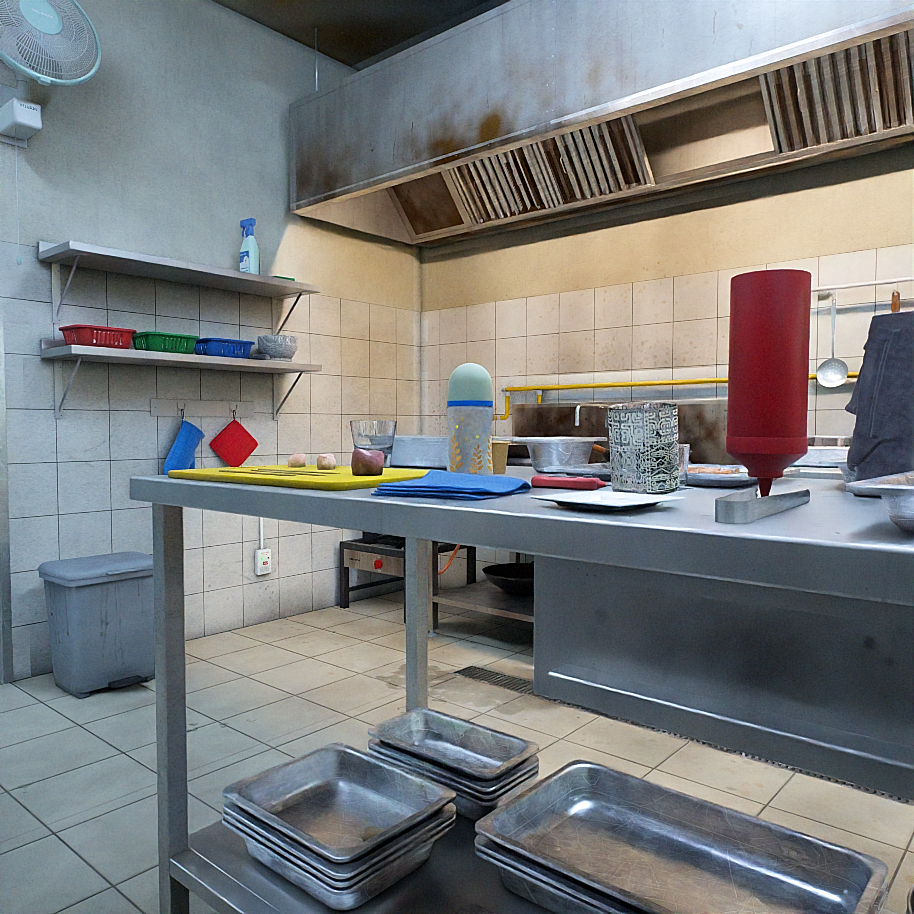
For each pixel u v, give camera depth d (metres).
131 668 2.662
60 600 2.556
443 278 4.175
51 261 2.762
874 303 2.778
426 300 4.265
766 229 3.023
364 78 3.148
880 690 0.550
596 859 1.195
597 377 3.555
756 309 0.745
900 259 2.718
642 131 3.343
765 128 2.995
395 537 3.857
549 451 1.313
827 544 0.544
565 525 0.691
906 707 0.539
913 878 1.535
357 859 1.112
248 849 1.254
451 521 0.784
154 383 3.100
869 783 0.526
